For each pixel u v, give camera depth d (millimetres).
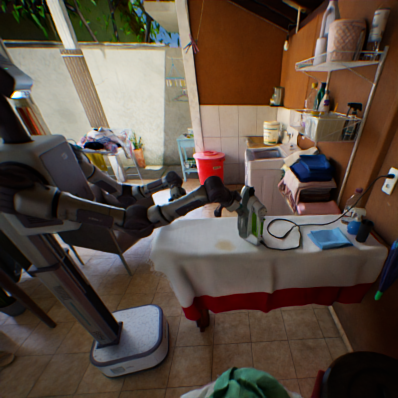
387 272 693
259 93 3393
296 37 2486
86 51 3941
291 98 2779
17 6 4101
